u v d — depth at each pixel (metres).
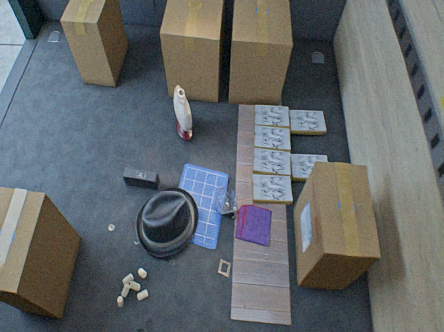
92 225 1.294
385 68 1.177
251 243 1.273
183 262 1.235
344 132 1.537
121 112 1.558
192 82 1.514
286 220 1.325
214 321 1.143
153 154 1.454
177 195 1.233
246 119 1.556
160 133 1.508
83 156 1.440
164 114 1.560
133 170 1.334
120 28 1.625
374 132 1.245
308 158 1.432
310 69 1.722
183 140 1.494
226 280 1.209
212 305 1.167
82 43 1.437
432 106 0.857
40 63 1.697
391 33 1.137
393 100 1.107
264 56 1.367
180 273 1.216
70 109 1.559
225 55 1.756
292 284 1.209
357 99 1.430
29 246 0.907
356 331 1.136
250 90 1.522
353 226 0.960
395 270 1.022
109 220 1.305
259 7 1.416
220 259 1.244
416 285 0.895
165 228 1.185
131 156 1.446
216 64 1.416
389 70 1.145
